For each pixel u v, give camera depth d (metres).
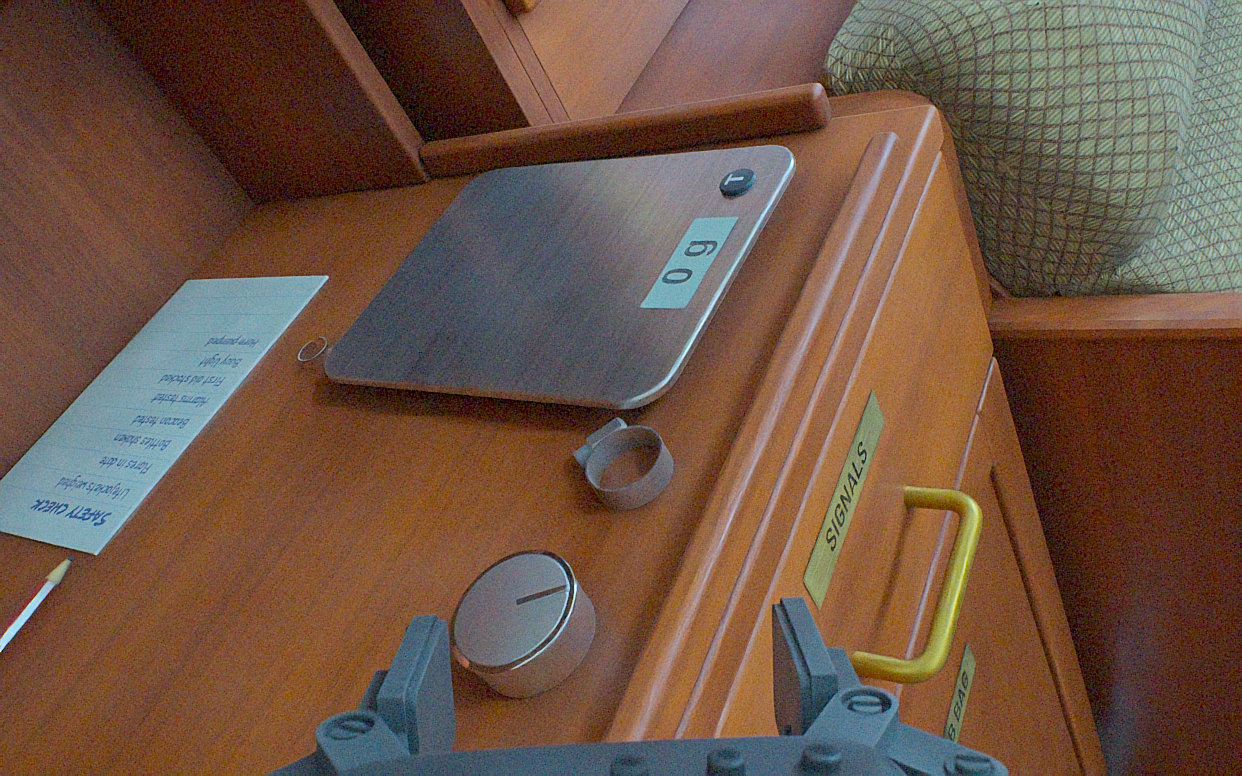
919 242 0.497
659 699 0.315
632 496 0.396
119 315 0.702
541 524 0.417
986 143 0.564
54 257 0.666
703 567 0.339
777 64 0.681
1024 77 0.536
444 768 0.167
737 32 0.736
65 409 0.675
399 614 0.416
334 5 0.616
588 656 0.362
